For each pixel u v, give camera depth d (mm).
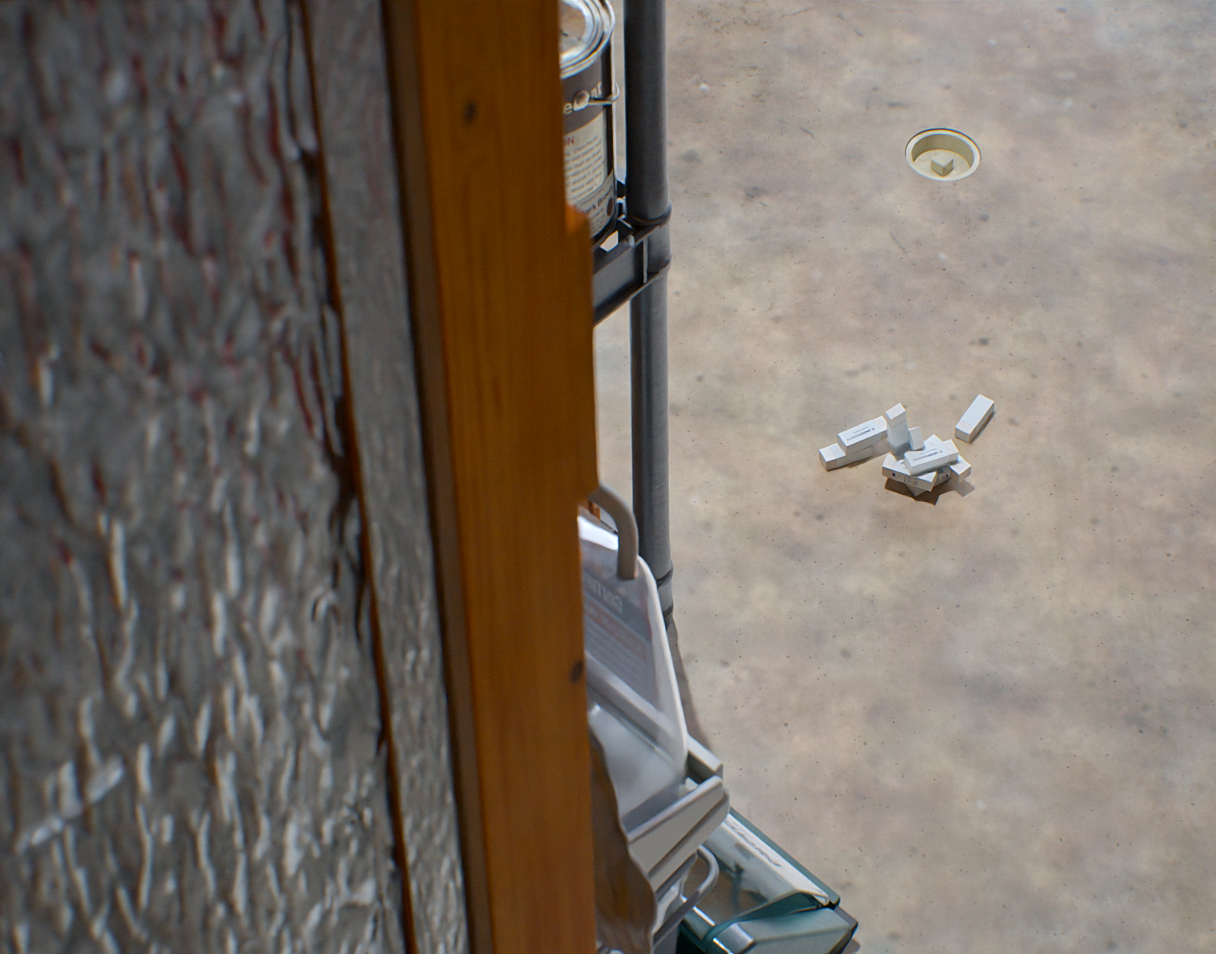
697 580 2630
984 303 2961
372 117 950
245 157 909
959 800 2422
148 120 861
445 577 1136
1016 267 3010
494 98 1012
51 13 804
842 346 2902
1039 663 2551
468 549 1143
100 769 994
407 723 1160
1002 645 2568
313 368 996
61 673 949
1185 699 2518
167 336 915
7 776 949
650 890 1631
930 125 3216
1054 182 3132
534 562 1196
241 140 903
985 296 2970
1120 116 3234
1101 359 2891
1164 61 3325
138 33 840
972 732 2484
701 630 2579
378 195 974
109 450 916
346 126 940
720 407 2825
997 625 2588
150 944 1075
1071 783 2439
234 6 871
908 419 2814
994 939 2305
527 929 1358
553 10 1019
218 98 884
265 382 974
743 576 2635
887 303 2959
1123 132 3209
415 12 952
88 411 898
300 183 942
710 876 2027
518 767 1271
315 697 1099
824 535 2680
